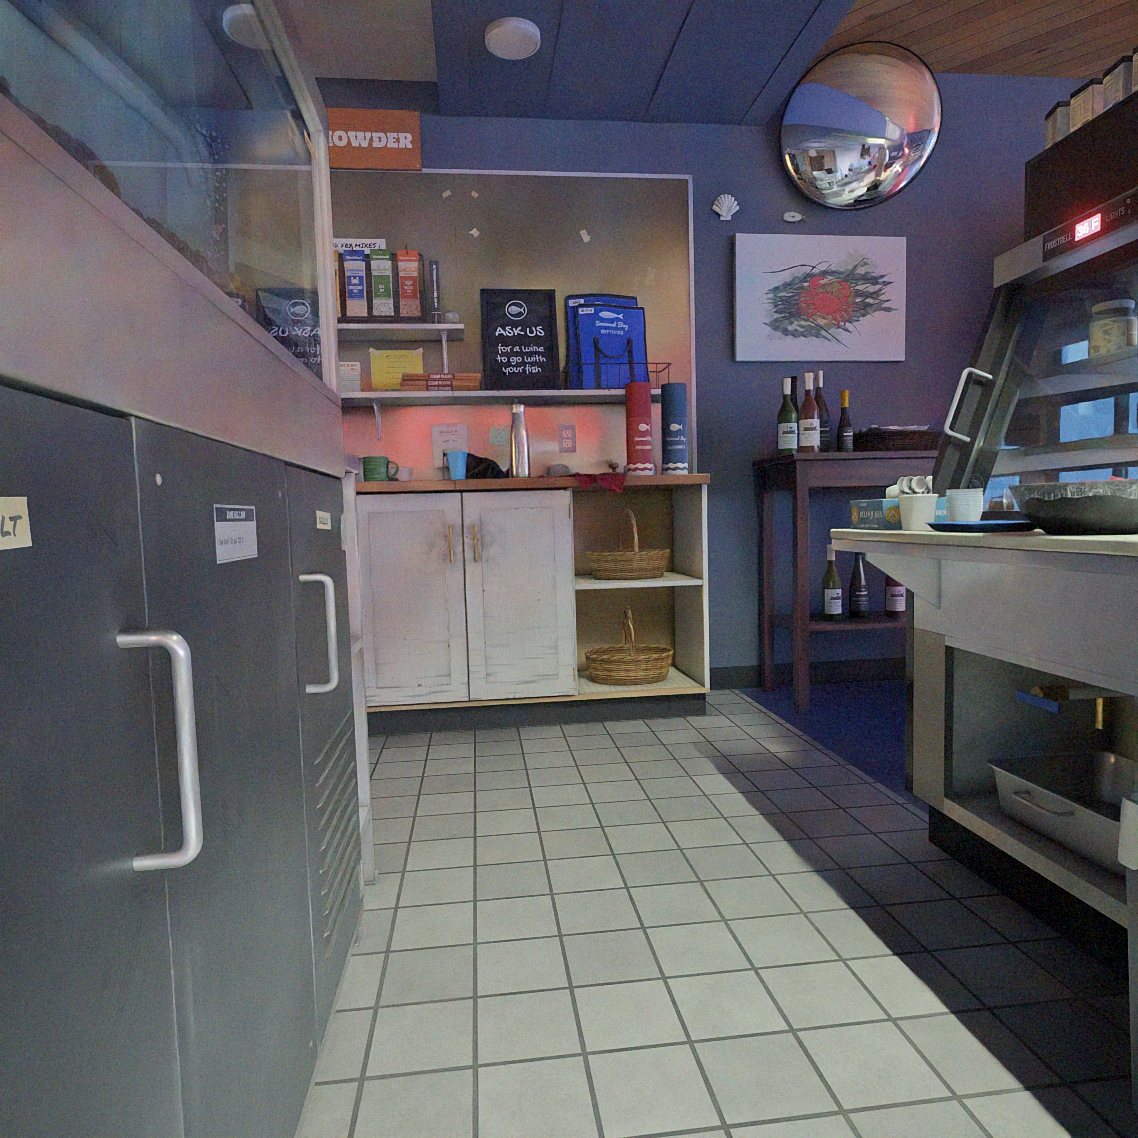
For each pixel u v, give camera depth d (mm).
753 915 1442
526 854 1730
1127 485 956
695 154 3092
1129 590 1113
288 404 900
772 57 2645
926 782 1643
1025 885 1430
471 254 3014
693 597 2910
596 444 3127
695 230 3114
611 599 3167
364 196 2951
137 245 501
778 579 3263
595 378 2995
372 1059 1086
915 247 3230
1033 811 1392
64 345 406
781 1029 1124
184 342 577
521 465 2647
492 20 2405
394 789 2173
